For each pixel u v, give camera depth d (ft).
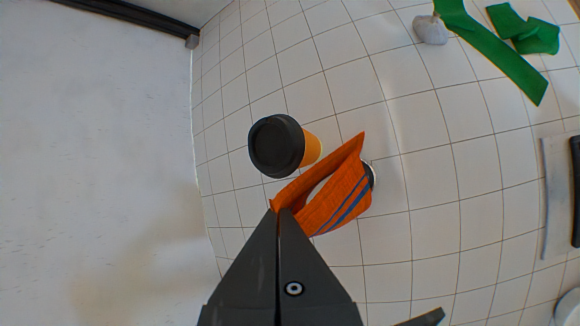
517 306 0.467
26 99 0.352
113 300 0.729
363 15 0.877
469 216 0.708
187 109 1.666
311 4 1.026
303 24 1.071
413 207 0.863
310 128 1.108
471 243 0.696
